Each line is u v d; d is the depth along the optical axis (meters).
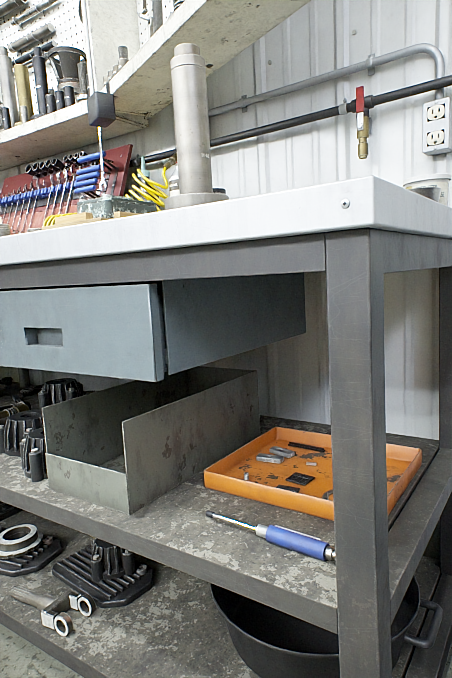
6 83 1.648
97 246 0.708
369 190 0.475
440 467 0.975
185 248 0.643
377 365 0.536
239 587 0.675
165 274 0.670
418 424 1.197
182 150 0.690
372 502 0.542
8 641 1.127
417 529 0.754
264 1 0.871
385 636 0.585
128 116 1.455
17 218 1.778
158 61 1.080
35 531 1.291
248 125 1.345
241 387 1.138
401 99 1.115
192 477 0.991
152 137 1.544
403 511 0.810
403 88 1.064
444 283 1.028
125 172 1.497
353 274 0.516
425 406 1.181
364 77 1.154
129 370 0.745
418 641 0.794
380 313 0.539
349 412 0.541
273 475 0.971
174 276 0.661
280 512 0.827
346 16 1.156
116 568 1.122
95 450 1.070
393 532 0.749
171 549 0.742
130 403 1.153
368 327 0.515
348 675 0.592
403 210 0.561
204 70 0.687
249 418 1.173
